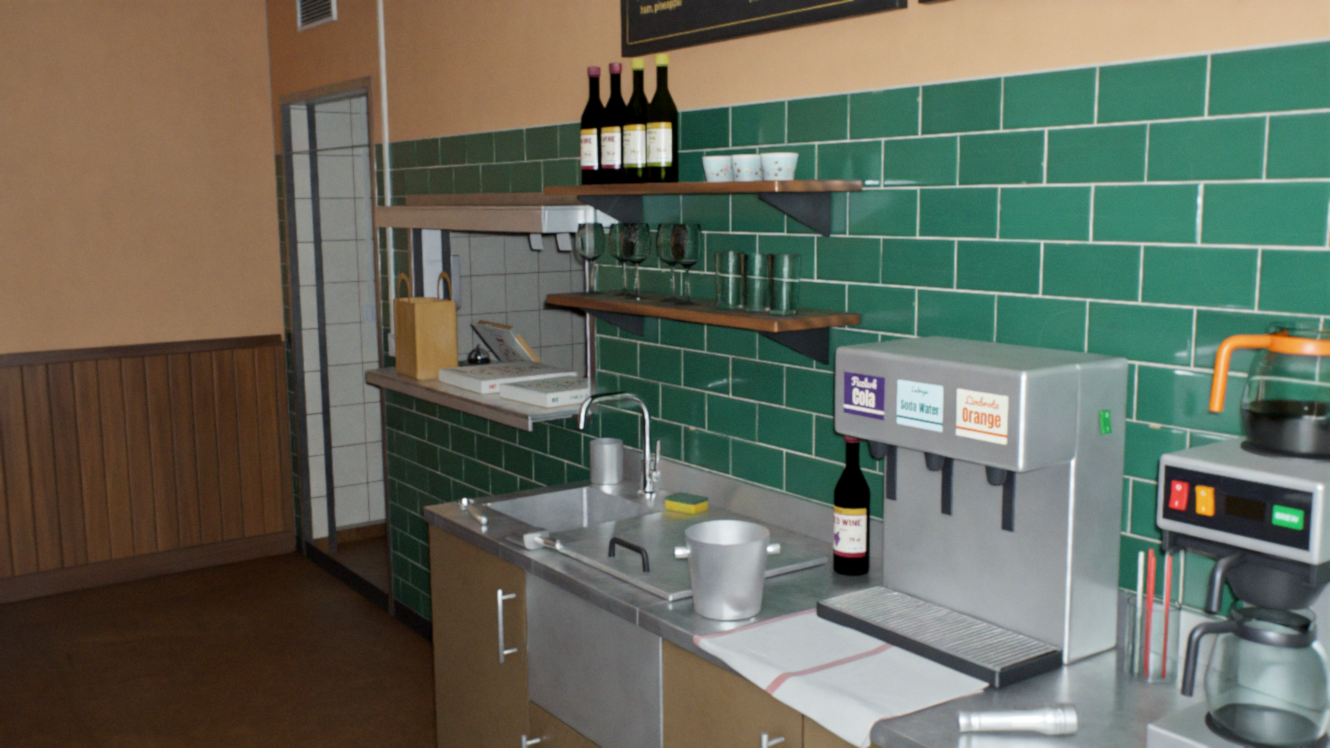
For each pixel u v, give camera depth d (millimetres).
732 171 2689
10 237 4991
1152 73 1980
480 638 2882
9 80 4928
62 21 5016
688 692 2191
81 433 5226
